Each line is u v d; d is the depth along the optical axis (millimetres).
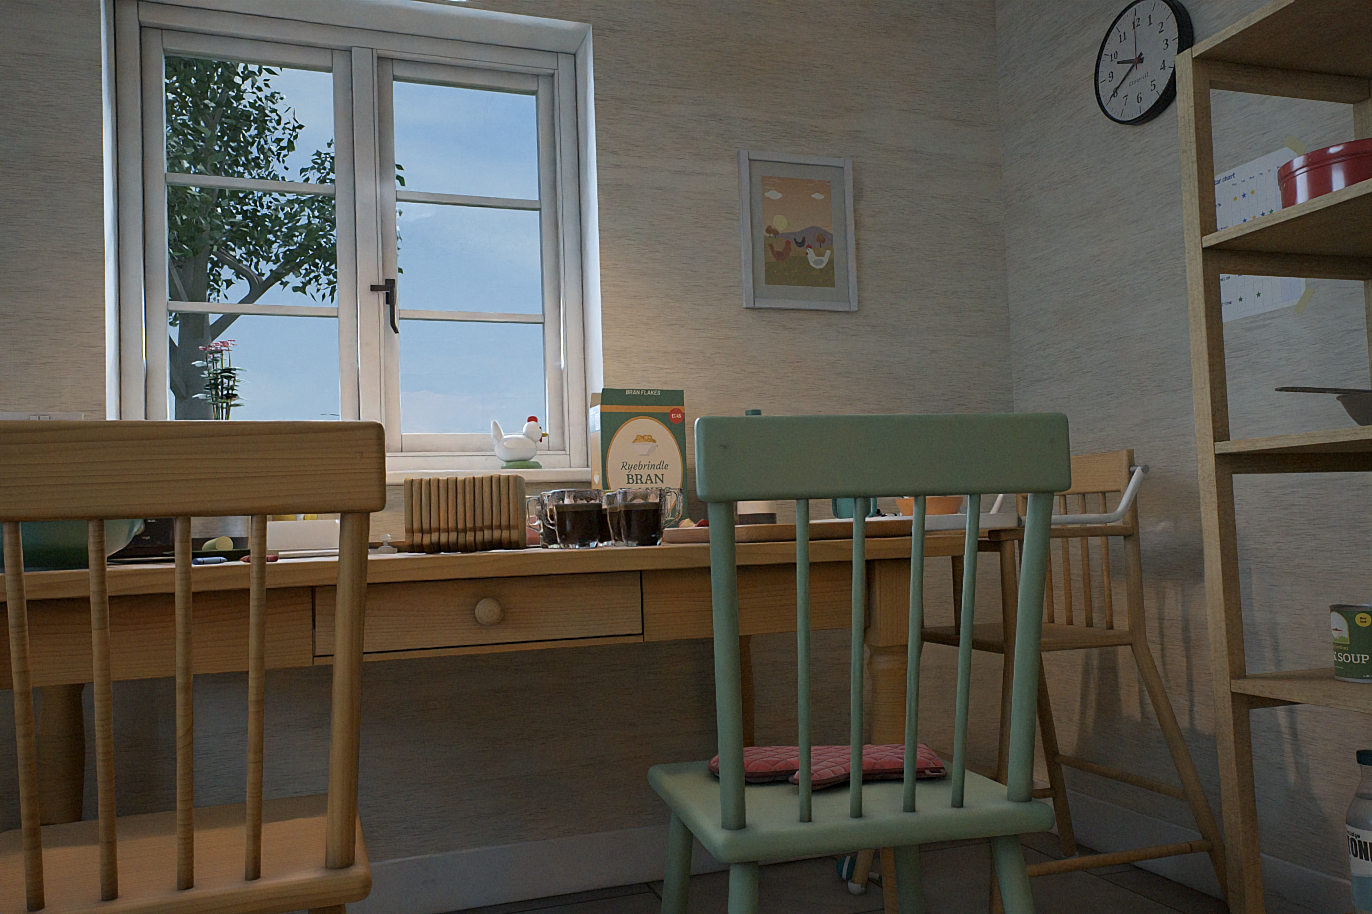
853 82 2758
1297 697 1561
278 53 2488
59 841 1246
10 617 976
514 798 2363
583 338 2649
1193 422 2280
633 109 2560
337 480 1050
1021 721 1248
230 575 1385
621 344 2511
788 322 2654
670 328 2553
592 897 2348
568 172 2664
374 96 2526
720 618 1155
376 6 2430
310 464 1043
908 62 2815
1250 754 1675
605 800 2428
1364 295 1860
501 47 2631
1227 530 1690
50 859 1175
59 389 2134
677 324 2559
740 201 2621
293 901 1057
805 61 2717
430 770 2310
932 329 2785
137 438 997
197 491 1010
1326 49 1722
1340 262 1805
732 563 1150
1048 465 1214
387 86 2562
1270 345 2100
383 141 2550
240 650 1451
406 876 2265
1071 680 2652
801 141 2699
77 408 2141
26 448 968
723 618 1155
